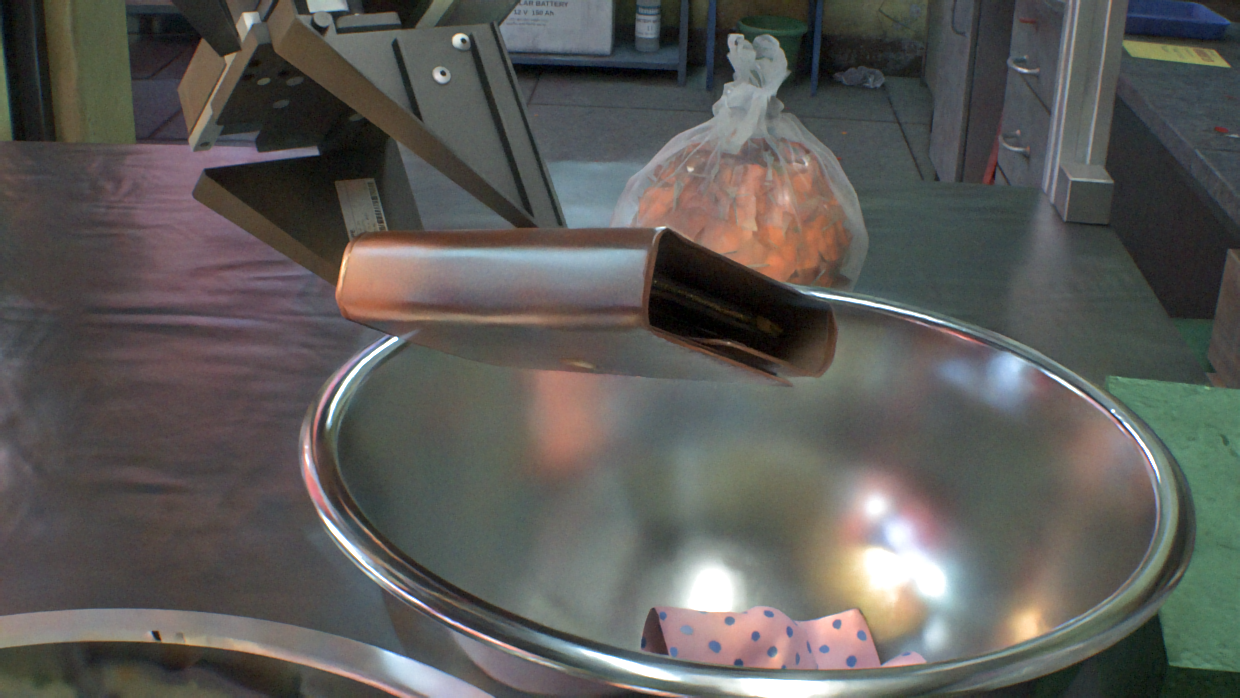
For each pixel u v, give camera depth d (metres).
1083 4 1.066
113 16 2.332
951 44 3.437
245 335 0.875
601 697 0.389
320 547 0.671
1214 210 1.519
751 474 0.628
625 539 0.618
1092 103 1.107
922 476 0.599
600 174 1.161
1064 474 0.539
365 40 0.432
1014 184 2.719
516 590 0.584
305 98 0.471
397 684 0.412
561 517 0.608
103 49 2.302
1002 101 3.259
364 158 0.519
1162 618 0.499
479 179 0.428
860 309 0.611
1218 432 0.626
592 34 4.651
